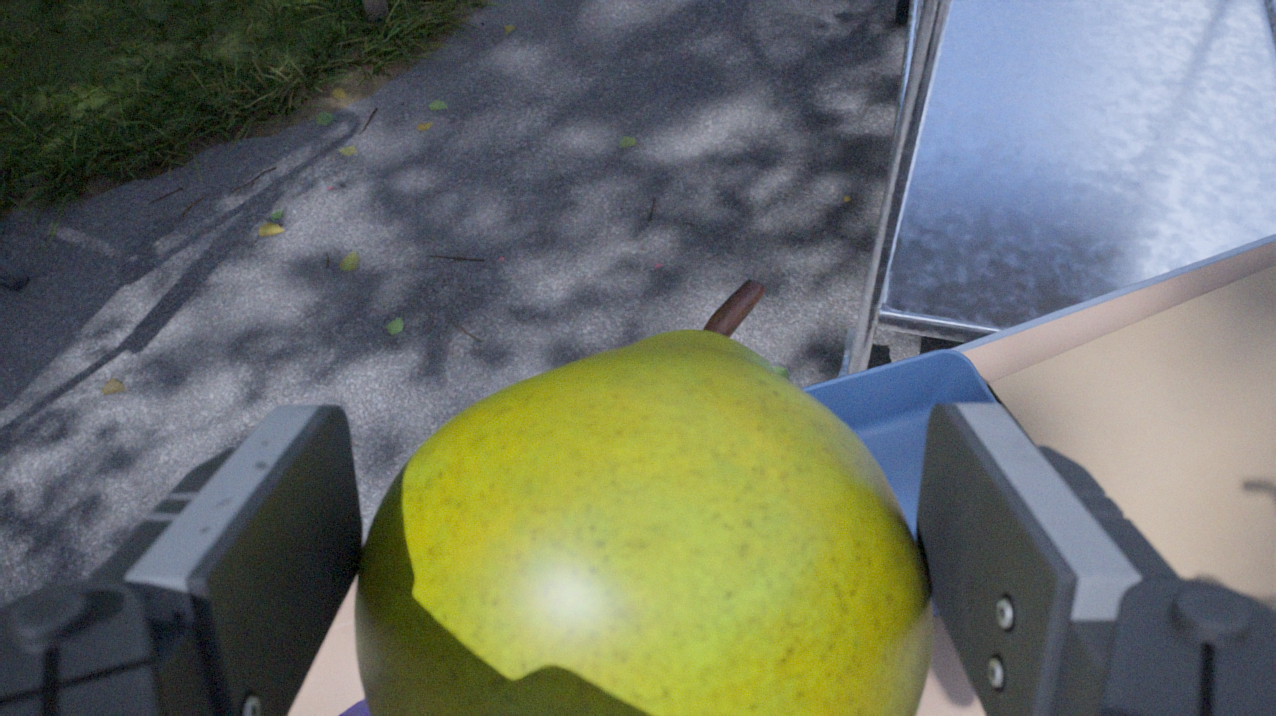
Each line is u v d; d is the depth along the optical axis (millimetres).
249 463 93
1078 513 83
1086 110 1283
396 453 1289
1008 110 1289
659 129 1657
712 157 1609
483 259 1488
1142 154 1228
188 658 75
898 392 444
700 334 139
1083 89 1309
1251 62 1331
